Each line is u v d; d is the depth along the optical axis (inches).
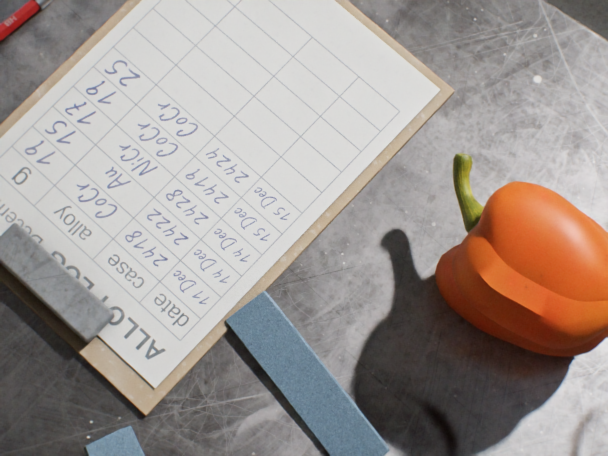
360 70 29.94
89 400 28.37
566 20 30.35
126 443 28.03
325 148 29.51
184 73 29.95
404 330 28.68
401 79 29.88
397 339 28.63
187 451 28.10
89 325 28.31
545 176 29.47
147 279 28.83
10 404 28.36
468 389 28.37
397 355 28.55
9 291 28.94
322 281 28.95
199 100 29.79
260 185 29.32
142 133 29.62
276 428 28.20
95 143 29.57
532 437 28.12
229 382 28.44
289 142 29.55
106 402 28.36
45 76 30.12
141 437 28.17
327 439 28.02
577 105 29.86
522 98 29.91
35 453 28.11
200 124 29.66
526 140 29.67
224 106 29.76
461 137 29.70
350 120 29.66
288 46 30.09
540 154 29.59
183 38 30.15
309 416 28.12
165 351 28.45
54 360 28.58
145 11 30.31
